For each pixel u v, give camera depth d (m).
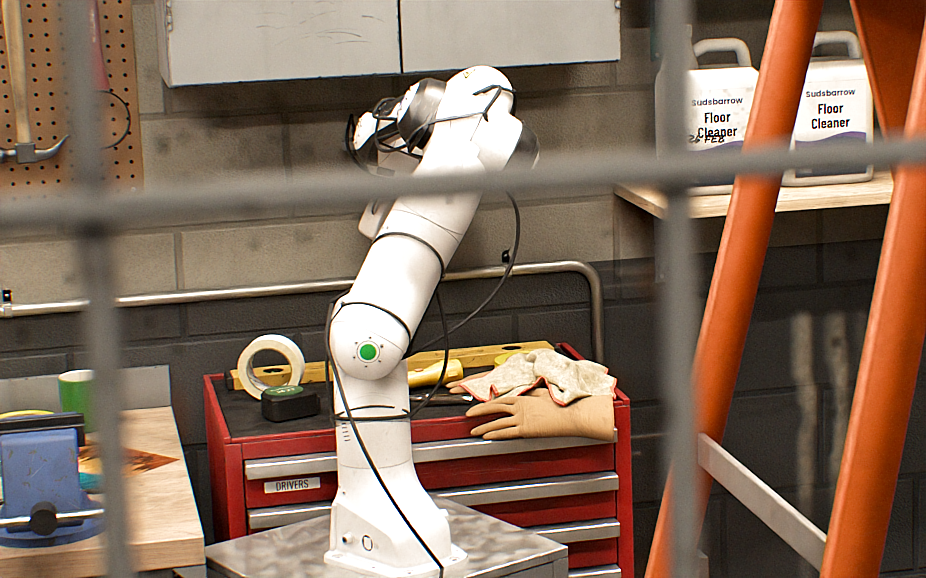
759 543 3.986
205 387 3.614
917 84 1.597
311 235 3.657
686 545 0.183
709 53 3.774
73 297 3.576
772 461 3.960
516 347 3.728
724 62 3.784
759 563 3.994
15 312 3.532
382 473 2.935
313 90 3.609
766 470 3.961
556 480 3.376
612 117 3.752
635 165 0.172
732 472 1.892
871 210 3.911
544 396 3.358
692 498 0.183
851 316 3.943
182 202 0.163
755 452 3.948
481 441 3.323
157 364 3.634
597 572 3.413
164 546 2.913
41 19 3.453
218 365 3.661
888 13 1.929
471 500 3.334
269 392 3.372
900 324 1.602
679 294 0.179
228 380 3.560
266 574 2.917
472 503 3.335
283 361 3.688
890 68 1.944
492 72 3.041
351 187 0.166
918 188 1.591
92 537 2.932
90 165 0.164
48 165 3.501
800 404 3.952
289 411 3.354
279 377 3.582
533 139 2.973
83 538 2.922
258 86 3.585
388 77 3.637
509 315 3.775
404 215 2.880
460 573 2.894
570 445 3.358
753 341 3.903
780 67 1.916
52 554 2.876
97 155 0.165
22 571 2.871
